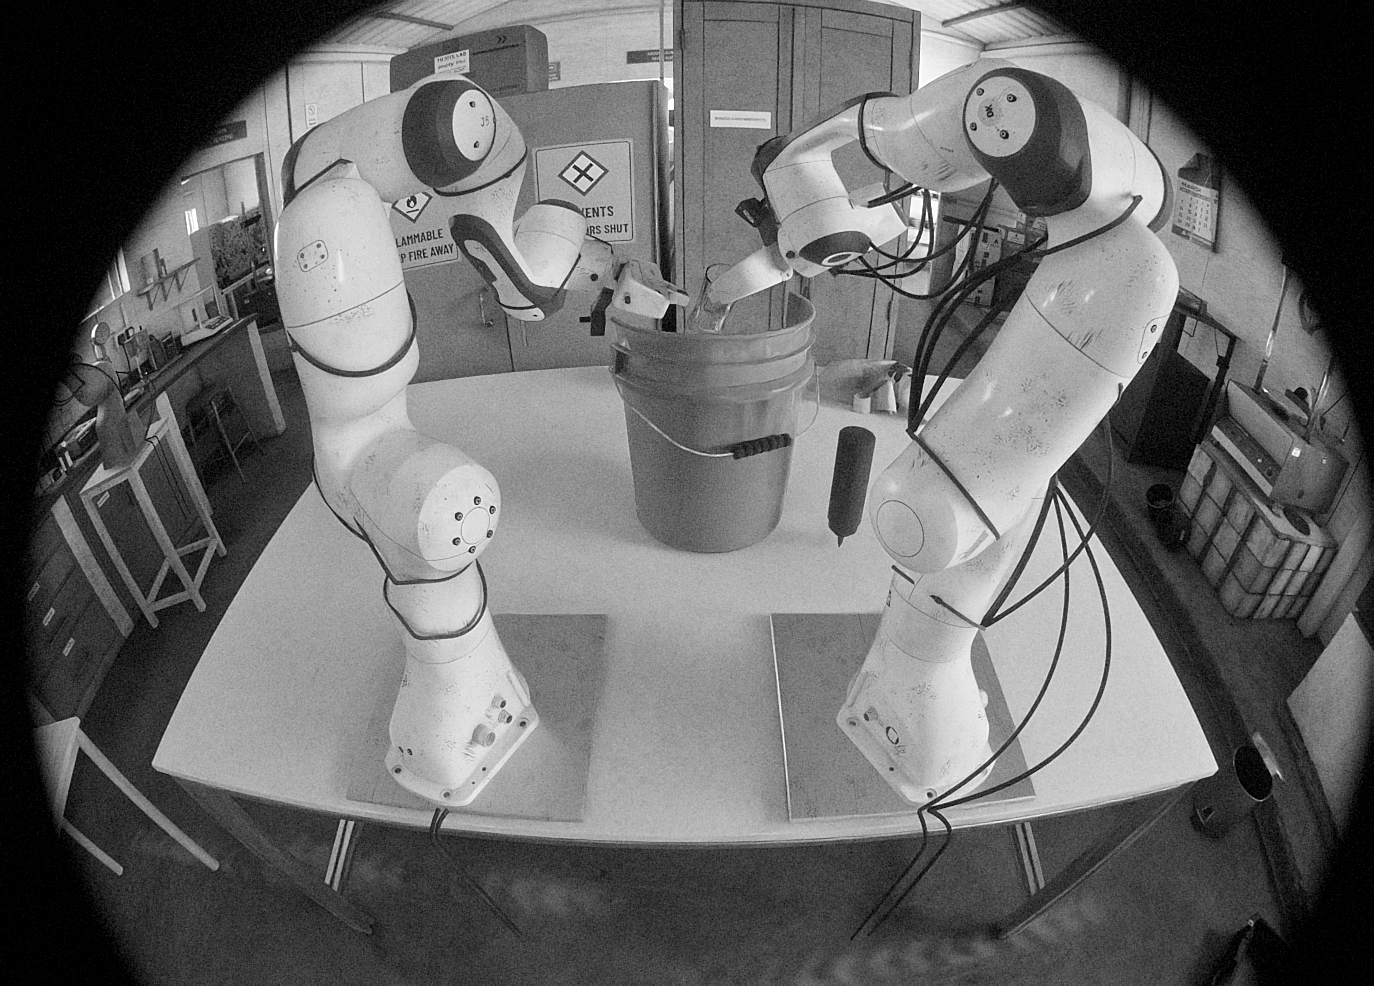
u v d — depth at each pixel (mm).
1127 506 2432
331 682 793
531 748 720
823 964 1260
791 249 732
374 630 868
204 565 2089
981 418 429
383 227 355
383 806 660
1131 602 913
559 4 3801
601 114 1129
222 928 1162
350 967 1175
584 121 1141
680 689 799
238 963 1100
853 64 1002
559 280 719
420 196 1244
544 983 1218
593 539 1014
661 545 1002
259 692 771
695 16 924
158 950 1038
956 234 4471
